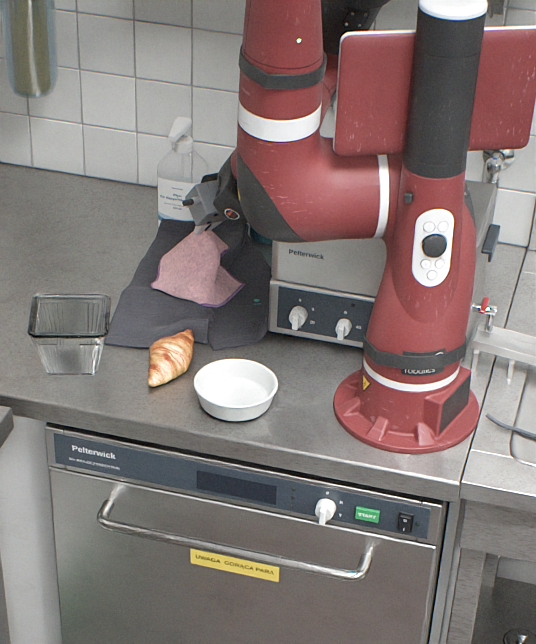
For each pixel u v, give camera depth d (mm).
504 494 2074
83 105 2621
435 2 1789
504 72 1888
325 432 2161
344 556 2233
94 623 2490
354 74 1870
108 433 2210
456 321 2058
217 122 2566
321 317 2279
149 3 2466
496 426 2176
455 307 2045
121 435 2204
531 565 2990
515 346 2273
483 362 2294
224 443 2156
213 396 2211
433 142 1884
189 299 2369
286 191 1970
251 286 2438
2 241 2543
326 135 2522
